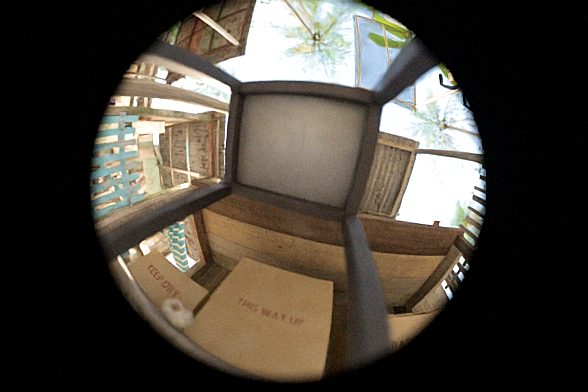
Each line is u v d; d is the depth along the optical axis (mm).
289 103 305
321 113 292
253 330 188
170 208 200
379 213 1696
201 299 238
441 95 577
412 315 174
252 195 366
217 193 323
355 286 127
